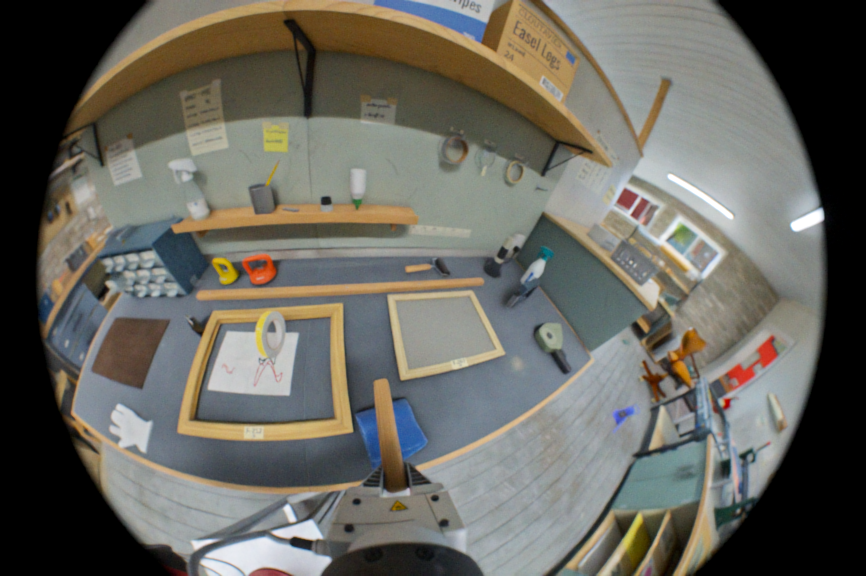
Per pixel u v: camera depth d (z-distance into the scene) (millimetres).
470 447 318
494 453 880
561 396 1276
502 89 320
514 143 541
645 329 2122
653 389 1303
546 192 755
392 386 396
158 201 201
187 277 328
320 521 180
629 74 494
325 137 375
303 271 585
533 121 471
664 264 2060
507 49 200
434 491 86
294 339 402
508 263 1007
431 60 259
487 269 861
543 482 710
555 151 587
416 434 308
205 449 123
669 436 666
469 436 337
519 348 571
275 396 285
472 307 653
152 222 215
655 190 2020
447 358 478
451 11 135
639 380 1484
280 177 397
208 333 286
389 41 193
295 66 213
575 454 857
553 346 564
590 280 646
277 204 446
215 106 174
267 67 182
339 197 517
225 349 298
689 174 872
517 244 928
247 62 146
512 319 672
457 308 632
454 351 500
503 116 459
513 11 132
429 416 360
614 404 1221
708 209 940
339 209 499
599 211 1039
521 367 514
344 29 143
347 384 359
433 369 439
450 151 518
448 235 782
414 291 660
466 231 796
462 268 846
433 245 798
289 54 184
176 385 164
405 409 339
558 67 227
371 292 598
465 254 931
